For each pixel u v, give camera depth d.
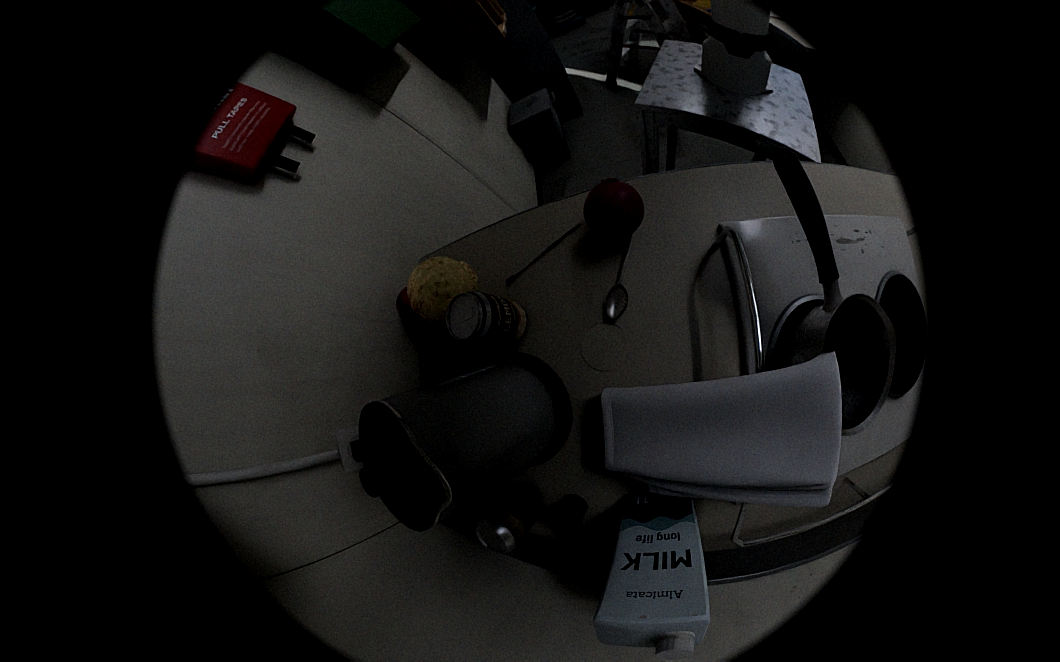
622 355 0.265
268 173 0.148
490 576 0.204
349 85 0.221
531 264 0.333
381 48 0.169
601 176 1.178
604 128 1.176
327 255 0.281
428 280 0.278
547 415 0.246
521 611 0.140
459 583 0.182
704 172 0.220
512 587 0.184
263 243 0.169
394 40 0.183
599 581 0.184
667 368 0.239
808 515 0.097
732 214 0.205
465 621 0.115
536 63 0.813
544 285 0.321
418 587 0.157
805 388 0.086
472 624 0.112
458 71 0.602
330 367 0.276
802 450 0.077
